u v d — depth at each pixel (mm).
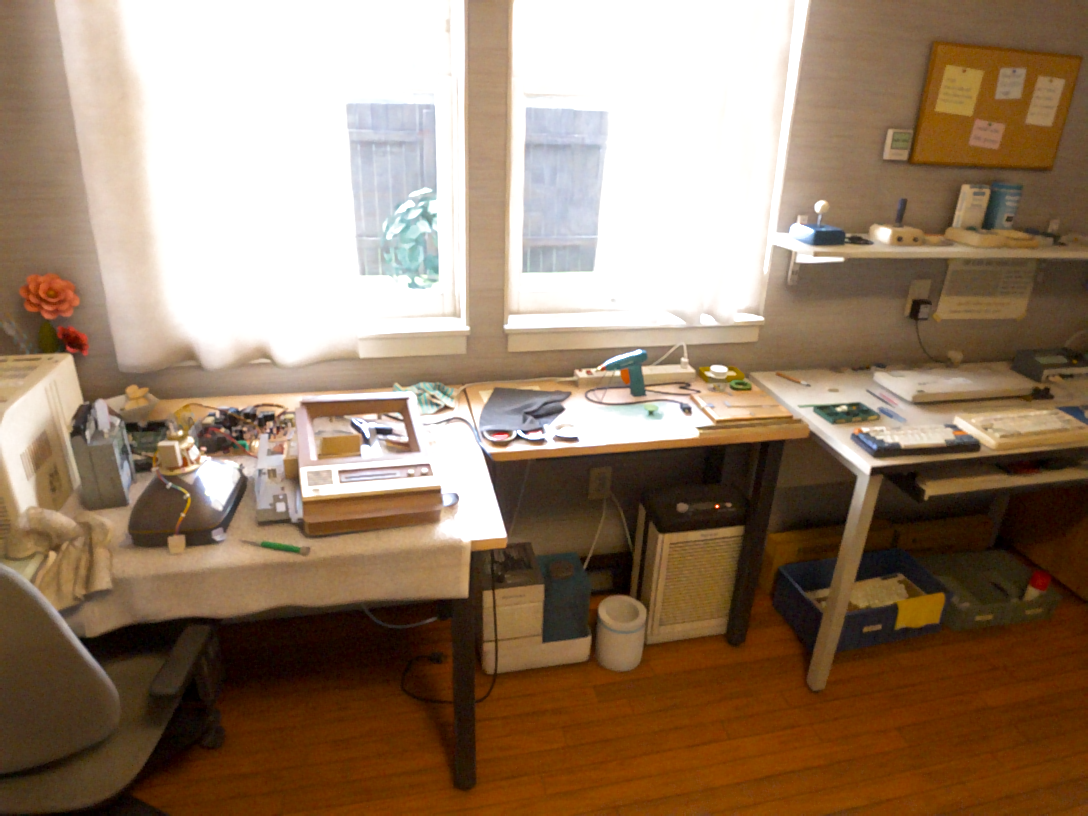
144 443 1509
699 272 1815
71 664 955
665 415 1766
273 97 1459
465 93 1637
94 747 1148
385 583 1235
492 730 1745
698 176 1745
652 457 2166
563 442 1611
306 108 1530
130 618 1158
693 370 1980
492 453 1558
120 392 1735
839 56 1794
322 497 1203
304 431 1335
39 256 1572
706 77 1674
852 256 1750
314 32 1479
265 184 1517
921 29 1811
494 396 1838
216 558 1158
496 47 1612
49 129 1478
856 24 1770
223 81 1491
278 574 1181
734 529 1929
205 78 1460
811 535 2244
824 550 2256
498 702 1829
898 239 1832
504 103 1665
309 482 1226
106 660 1319
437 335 1838
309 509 1193
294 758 1645
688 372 1971
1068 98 1970
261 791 1560
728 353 2077
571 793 1590
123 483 1279
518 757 1675
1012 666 1994
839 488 2389
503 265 1822
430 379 1904
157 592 1140
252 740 1685
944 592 2099
